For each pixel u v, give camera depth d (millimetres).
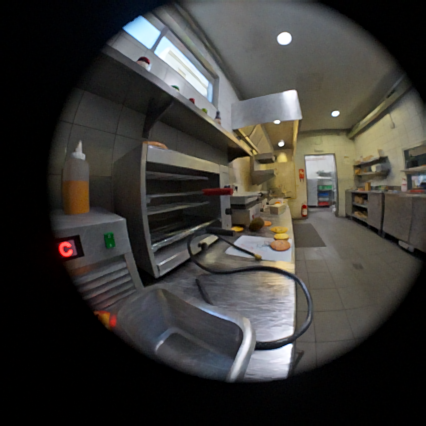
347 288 787
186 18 541
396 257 832
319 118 2862
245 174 2096
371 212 1858
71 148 194
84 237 94
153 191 502
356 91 1544
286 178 3960
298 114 1313
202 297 209
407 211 904
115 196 311
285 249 417
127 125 418
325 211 4353
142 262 246
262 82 1774
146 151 247
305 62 1239
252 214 766
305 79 1593
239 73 1560
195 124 711
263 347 92
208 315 101
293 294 206
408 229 838
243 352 53
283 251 416
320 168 5742
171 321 118
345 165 3271
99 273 101
